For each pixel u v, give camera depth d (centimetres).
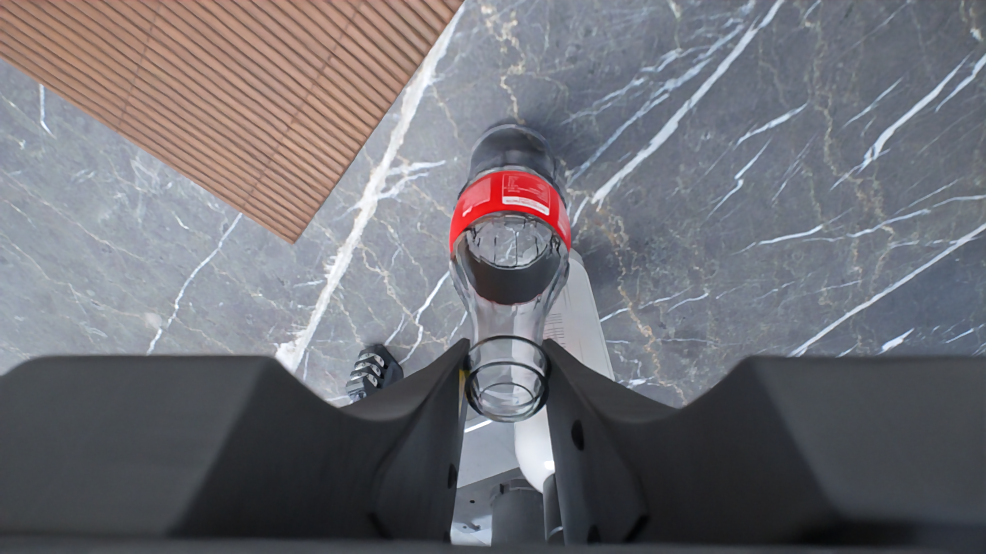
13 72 23.2
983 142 23.4
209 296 31.9
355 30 21.1
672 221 26.9
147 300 32.3
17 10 21.2
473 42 21.6
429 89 22.9
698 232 27.3
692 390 35.8
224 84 22.8
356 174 25.9
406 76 22.2
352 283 30.7
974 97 22.2
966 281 28.6
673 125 23.5
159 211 27.9
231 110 23.6
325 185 25.9
